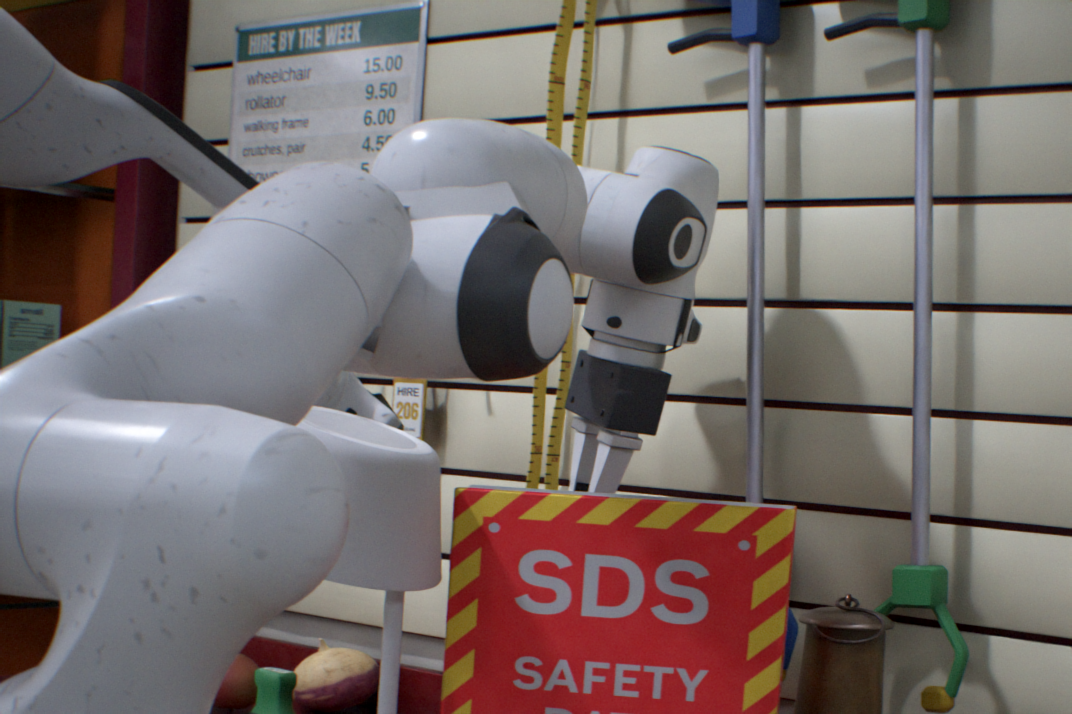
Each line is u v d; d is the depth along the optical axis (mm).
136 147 1406
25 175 1357
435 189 1133
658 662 1426
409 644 2006
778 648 1416
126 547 809
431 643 1985
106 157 1390
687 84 1699
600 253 1457
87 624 820
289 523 814
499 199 1135
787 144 1635
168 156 1438
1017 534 1519
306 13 2017
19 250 2390
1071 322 1476
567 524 1418
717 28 1674
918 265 1513
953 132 1531
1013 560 1523
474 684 1442
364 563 1341
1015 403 1512
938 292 1550
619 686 1431
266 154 2065
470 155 1139
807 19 1613
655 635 1423
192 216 2162
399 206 1035
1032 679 1519
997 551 1531
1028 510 1511
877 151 1578
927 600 1520
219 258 937
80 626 822
